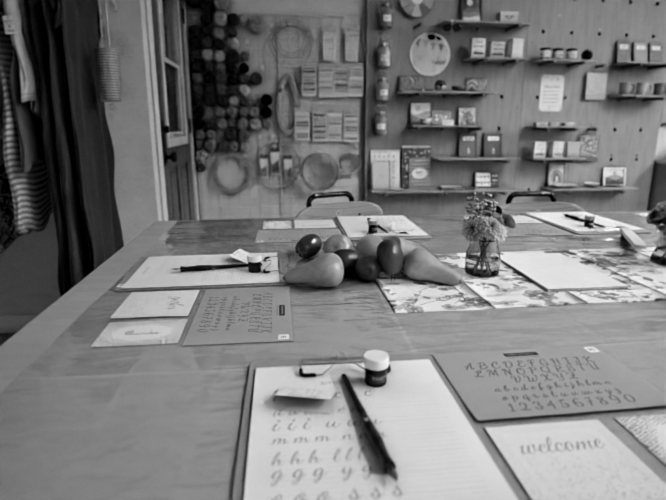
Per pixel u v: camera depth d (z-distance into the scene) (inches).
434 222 61.16
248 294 35.14
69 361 25.16
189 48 131.61
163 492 16.13
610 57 142.39
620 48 141.02
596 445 18.28
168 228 57.85
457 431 19.05
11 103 70.92
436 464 17.18
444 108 141.04
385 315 31.38
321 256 36.21
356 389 22.16
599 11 138.62
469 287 36.58
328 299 34.28
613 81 144.34
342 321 30.44
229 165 140.18
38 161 80.42
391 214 147.44
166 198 104.24
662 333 28.37
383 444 17.61
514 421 20.04
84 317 30.99
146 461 17.64
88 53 78.59
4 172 80.64
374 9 132.12
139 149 92.57
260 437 18.72
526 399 21.54
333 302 33.70
